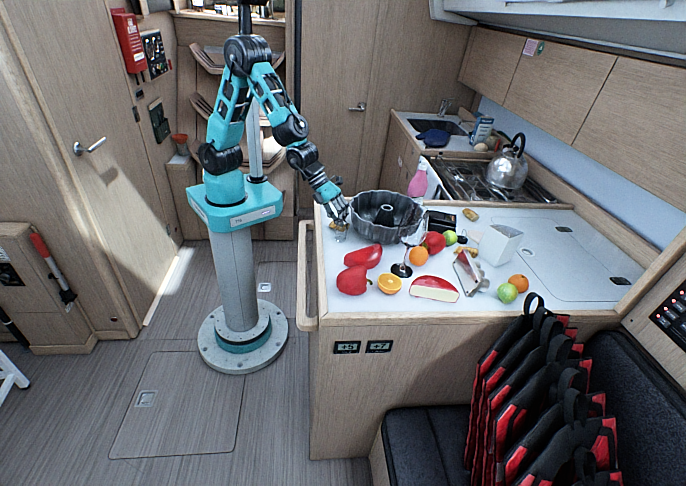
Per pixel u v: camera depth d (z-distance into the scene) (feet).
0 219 4.190
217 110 3.370
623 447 2.787
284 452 4.564
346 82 7.709
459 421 3.626
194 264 7.429
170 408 4.902
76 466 4.235
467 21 6.944
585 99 4.297
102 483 4.117
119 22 4.949
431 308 2.983
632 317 2.985
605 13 2.901
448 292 2.994
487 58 6.601
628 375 2.804
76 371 5.231
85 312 5.320
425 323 2.864
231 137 3.552
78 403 4.849
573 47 4.502
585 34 4.161
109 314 5.394
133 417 4.760
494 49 6.364
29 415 4.665
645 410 2.650
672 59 3.615
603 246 4.056
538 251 3.851
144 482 4.161
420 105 8.174
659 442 2.534
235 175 4.015
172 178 7.098
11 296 4.617
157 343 5.752
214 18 7.215
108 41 4.811
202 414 4.873
